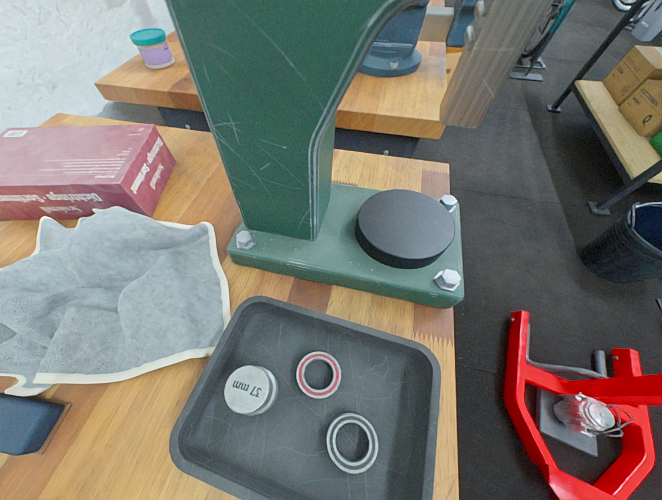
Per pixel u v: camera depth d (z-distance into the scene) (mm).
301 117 124
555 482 726
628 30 2778
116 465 163
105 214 209
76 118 393
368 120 394
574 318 1077
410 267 200
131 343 189
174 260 225
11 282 181
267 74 111
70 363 171
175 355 184
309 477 156
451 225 204
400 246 194
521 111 1951
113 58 546
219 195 294
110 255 201
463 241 1305
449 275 189
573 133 1784
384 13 85
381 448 162
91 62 504
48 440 169
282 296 224
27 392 180
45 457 166
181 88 439
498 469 818
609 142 1406
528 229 1337
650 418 882
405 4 83
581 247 1269
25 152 261
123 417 177
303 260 210
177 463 145
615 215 1376
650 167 1168
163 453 166
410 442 160
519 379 878
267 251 215
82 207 261
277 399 179
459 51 1828
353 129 413
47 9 418
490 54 101
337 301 220
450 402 178
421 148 1730
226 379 185
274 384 171
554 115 1911
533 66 2336
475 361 994
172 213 281
